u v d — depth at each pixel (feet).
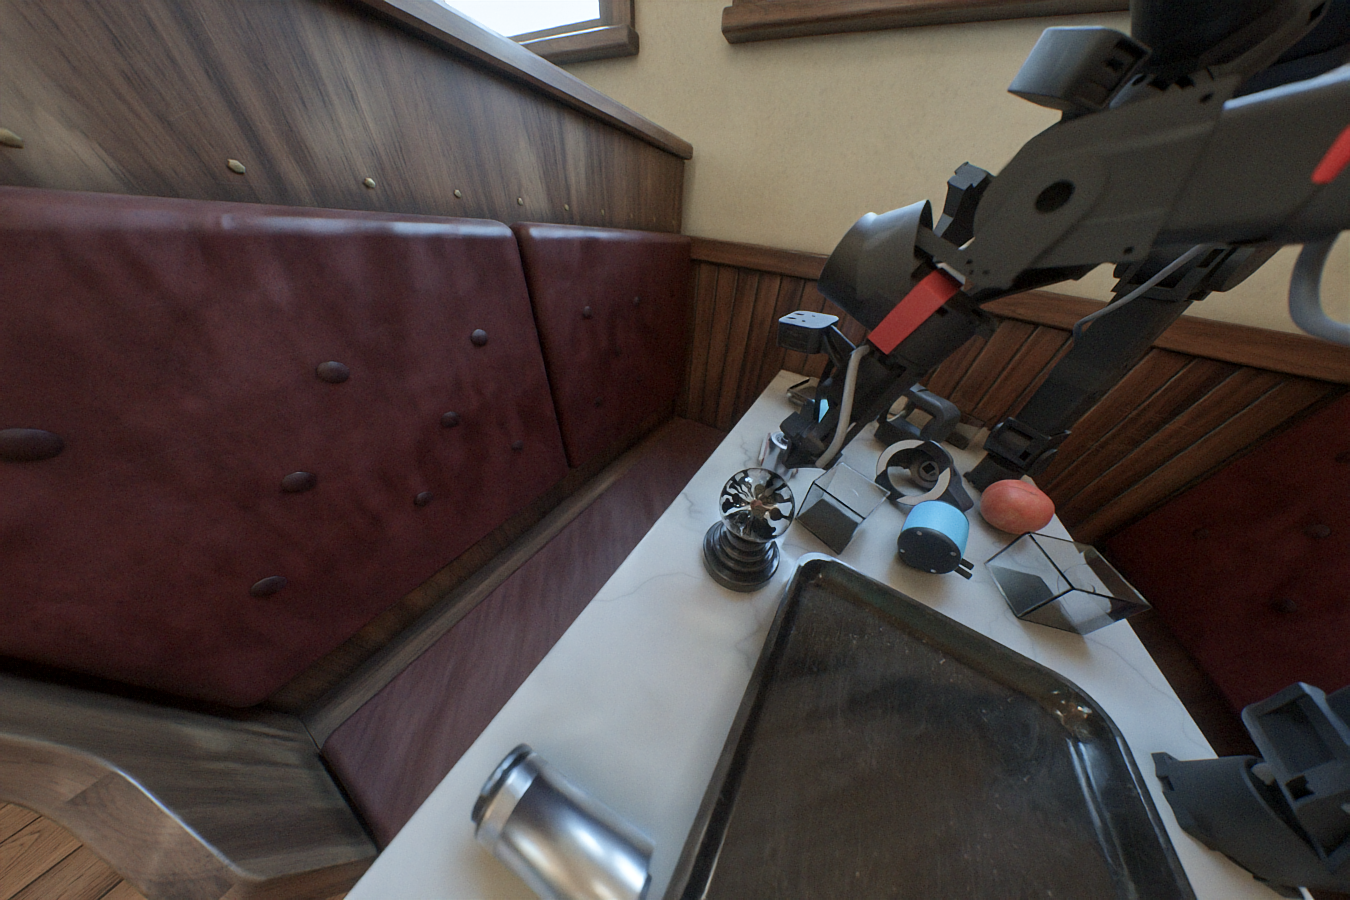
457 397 1.332
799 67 1.851
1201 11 0.468
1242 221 0.358
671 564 1.128
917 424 2.283
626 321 2.190
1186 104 0.347
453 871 0.539
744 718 0.705
